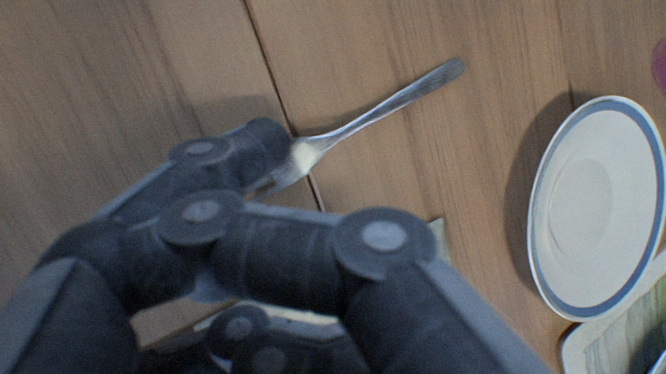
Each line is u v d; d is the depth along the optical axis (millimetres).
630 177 235
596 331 247
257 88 140
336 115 155
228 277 57
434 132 177
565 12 208
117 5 118
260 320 85
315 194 156
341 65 153
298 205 152
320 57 149
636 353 274
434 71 170
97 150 120
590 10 217
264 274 55
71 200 118
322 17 147
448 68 174
